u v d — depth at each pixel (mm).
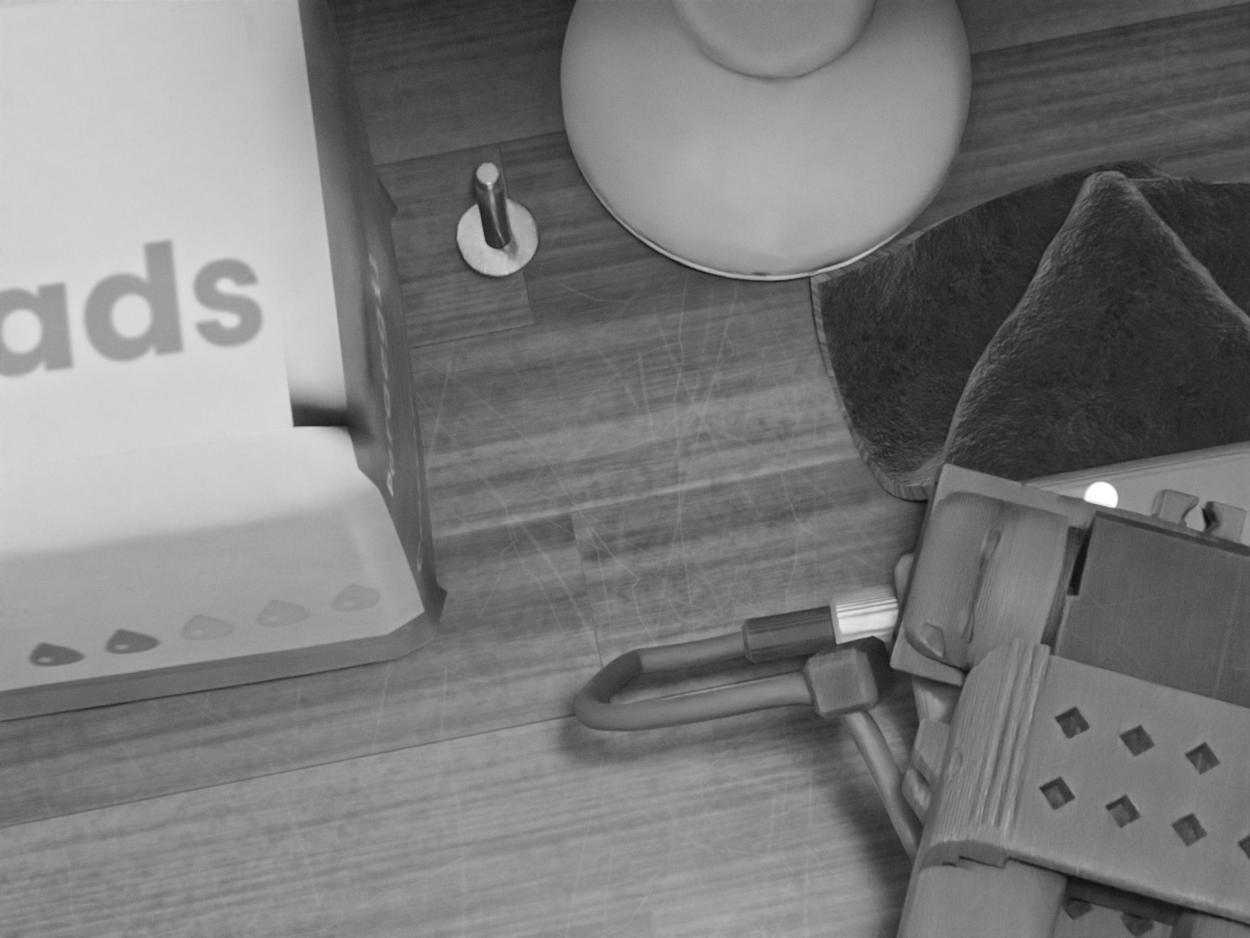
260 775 575
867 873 569
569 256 604
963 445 568
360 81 615
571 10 619
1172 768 355
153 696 567
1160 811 351
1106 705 359
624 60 574
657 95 570
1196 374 568
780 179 567
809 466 591
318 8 488
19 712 564
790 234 573
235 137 472
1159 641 368
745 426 594
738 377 596
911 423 590
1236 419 567
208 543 470
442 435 594
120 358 462
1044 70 614
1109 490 448
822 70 567
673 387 596
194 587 492
